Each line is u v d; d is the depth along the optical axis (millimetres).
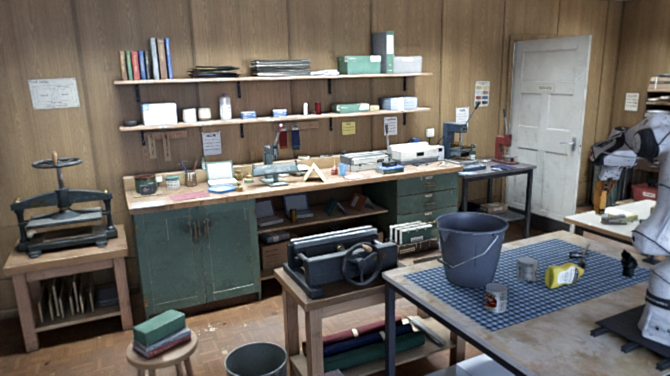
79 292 3573
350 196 4736
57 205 3336
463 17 4949
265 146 3940
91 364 3055
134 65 3543
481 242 1995
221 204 3546
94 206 3799
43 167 3157
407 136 4943
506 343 1670
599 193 2271
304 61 4048
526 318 1832
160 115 3690
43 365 3057
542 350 1623
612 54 6022
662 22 5537
